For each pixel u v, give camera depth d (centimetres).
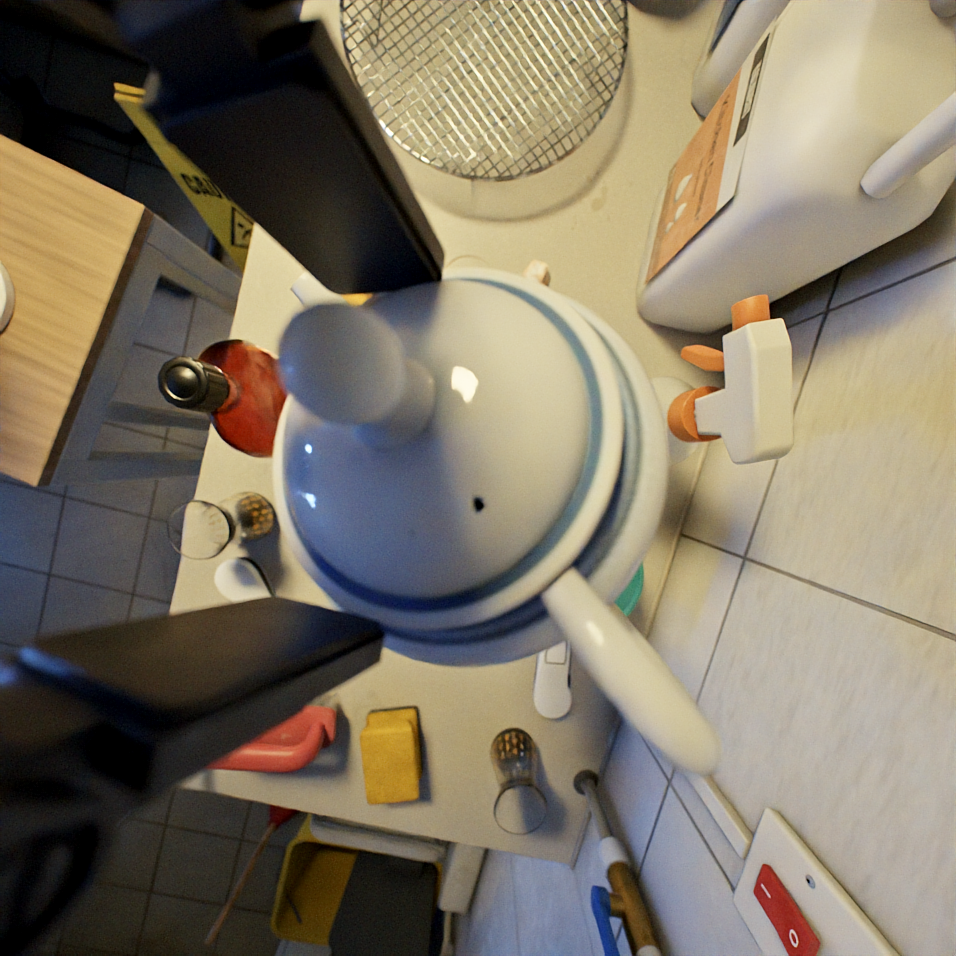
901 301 27.0
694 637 38.5
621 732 46.6
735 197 26.1
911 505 23.0
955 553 20.4
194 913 141.2
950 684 19.3
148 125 68.9
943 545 21.0
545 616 7.2
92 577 128.2
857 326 29.9
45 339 43.6
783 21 24.3
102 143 116.6
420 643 7.8
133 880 138.7
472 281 8.1
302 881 115.9
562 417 6.1
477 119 40.5
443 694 46.1
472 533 5.9
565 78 36.5
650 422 7.7
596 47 40.4
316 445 6.8
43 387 44.0
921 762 19.5
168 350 123.0
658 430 7.8
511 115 40.6
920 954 17.8
